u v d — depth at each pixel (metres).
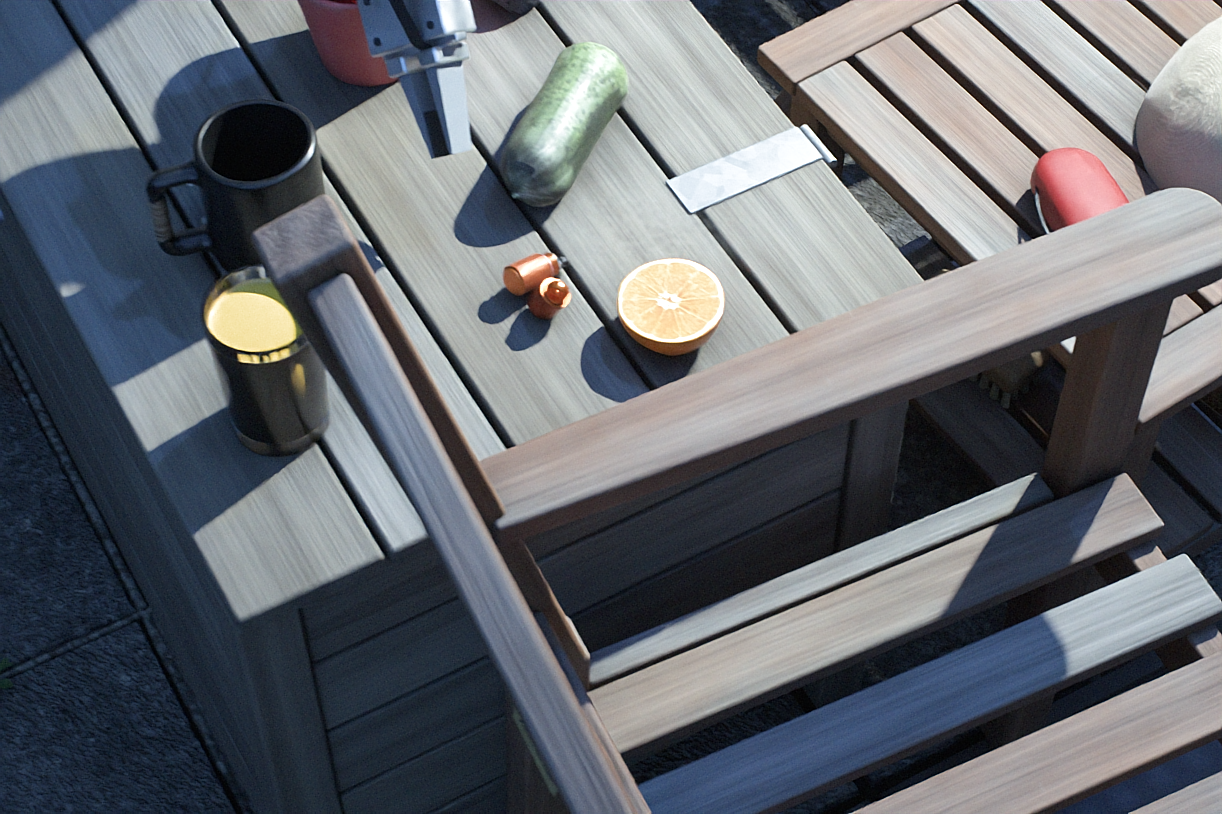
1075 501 1.646
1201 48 1.766
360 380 1.094
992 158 1.801
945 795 1.508
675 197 1.643
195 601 1.649
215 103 1.699
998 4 1.903
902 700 1.550
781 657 1.570
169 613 1.864
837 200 1.640
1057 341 1.460
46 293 1.713
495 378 1.546
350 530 1.474
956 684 1.557
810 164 1.661
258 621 1.444
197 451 1.511
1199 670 1.563
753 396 1.413
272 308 1.450
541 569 1.605
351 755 1.659
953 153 1.809
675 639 1.598
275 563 1.459
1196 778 1.972
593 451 1.388
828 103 1.837
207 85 1.710
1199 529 1.978
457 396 1.537
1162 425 2.044
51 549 2.114
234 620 1.437
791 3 2.539
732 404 1.409
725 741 1.993
